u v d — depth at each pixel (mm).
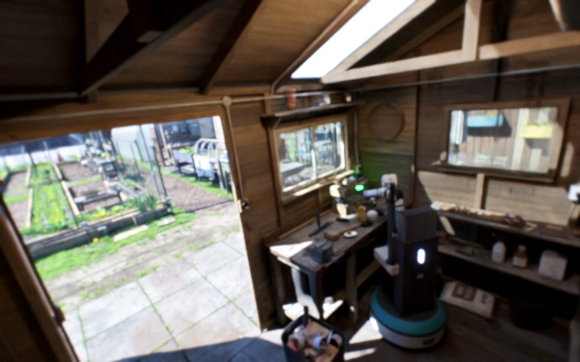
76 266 3777
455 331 2212
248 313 2627
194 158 7354
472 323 2269
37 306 1284
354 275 2252
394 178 1867
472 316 2337
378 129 2823
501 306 2410
